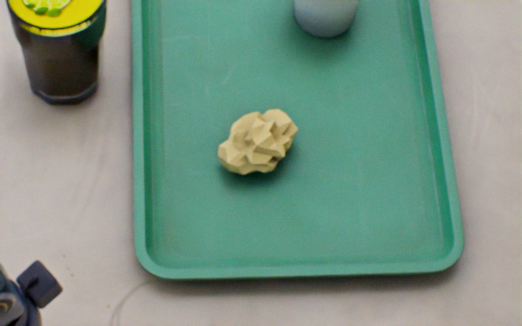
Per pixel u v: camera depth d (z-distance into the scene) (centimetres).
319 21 125.4
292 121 123.2
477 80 126.2
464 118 124.1
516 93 125.6
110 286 115.3
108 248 117.0
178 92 124.6
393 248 116.9
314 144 122.0
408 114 123.7
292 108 123.9
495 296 115.2
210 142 122.0
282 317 114.0
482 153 122.3
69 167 121.0
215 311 114.2
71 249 117.0
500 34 128.9
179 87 124.9
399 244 117.1
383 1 130.2
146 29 126.9
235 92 124.7
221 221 118.0
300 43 127.5
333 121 123.3
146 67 124.6
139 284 115.4
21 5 115.4
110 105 124.3
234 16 129.0
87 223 118.2
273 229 117.7
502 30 129.2
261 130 117.8
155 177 119.6
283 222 118.0
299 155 121.4
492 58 127.5
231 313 114.1
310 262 115.7
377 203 119.1
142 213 116.3
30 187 119.9
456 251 114.8
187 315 114.0
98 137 122.6
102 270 116.0
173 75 125.5
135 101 121.9
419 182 120.2
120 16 129.3
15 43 127.7
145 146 120.0
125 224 118.2
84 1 115.7
